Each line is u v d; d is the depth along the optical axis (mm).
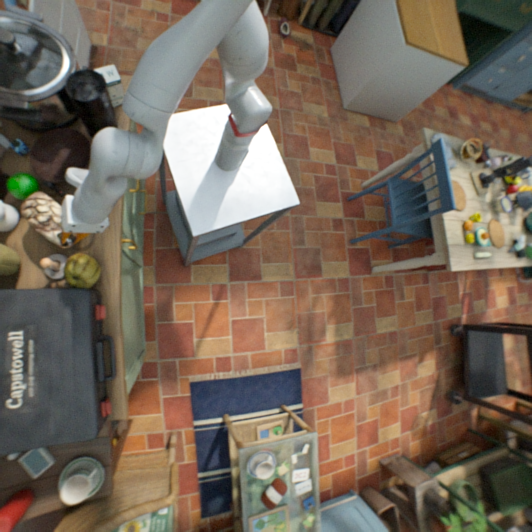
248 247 1794
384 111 2254
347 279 1971
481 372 2028
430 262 1513
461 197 1401
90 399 559
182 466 1457
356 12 1928
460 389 2177
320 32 2354
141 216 1483
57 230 613
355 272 2000
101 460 867
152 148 372
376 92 2001
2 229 631
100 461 865
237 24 348
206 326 1642
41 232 601
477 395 1977
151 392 1486
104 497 905
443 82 1841
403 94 2005
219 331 1659
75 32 1432
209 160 893
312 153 2055
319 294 1888
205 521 1434
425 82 1850
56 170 714
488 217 1481
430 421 2026
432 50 1567
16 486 787
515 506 1676
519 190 1621
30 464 793
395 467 1720
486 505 1705
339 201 2055
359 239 1925
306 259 1898
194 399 1544
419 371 2057
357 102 2143
